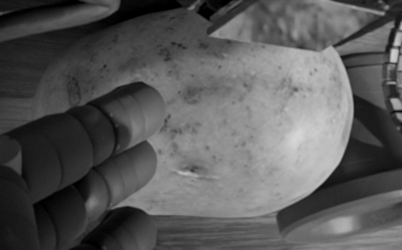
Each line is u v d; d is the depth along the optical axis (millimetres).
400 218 393
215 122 247
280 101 248
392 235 546
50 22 253
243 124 247
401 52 323
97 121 198
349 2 161
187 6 159
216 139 248
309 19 163
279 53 251
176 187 257
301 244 487
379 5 170
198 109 247
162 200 262
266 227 473
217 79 248
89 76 255
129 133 205
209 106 247
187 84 248
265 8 154
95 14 257
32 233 158
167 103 248
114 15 282
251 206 263
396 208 393
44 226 200
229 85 247
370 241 529
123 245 223
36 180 182
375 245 531
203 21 260
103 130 198
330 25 168
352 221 397
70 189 208
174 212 270
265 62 249
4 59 296
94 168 217
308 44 175
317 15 162
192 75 249
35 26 253
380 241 535
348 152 346
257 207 264
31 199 175
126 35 261
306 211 346
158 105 213
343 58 359
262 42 169
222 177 253
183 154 250
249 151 249
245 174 252
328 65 260
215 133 247
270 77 248
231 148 249
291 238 376
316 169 261
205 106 247
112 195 218
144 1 277
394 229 550
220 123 247
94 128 197
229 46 251
